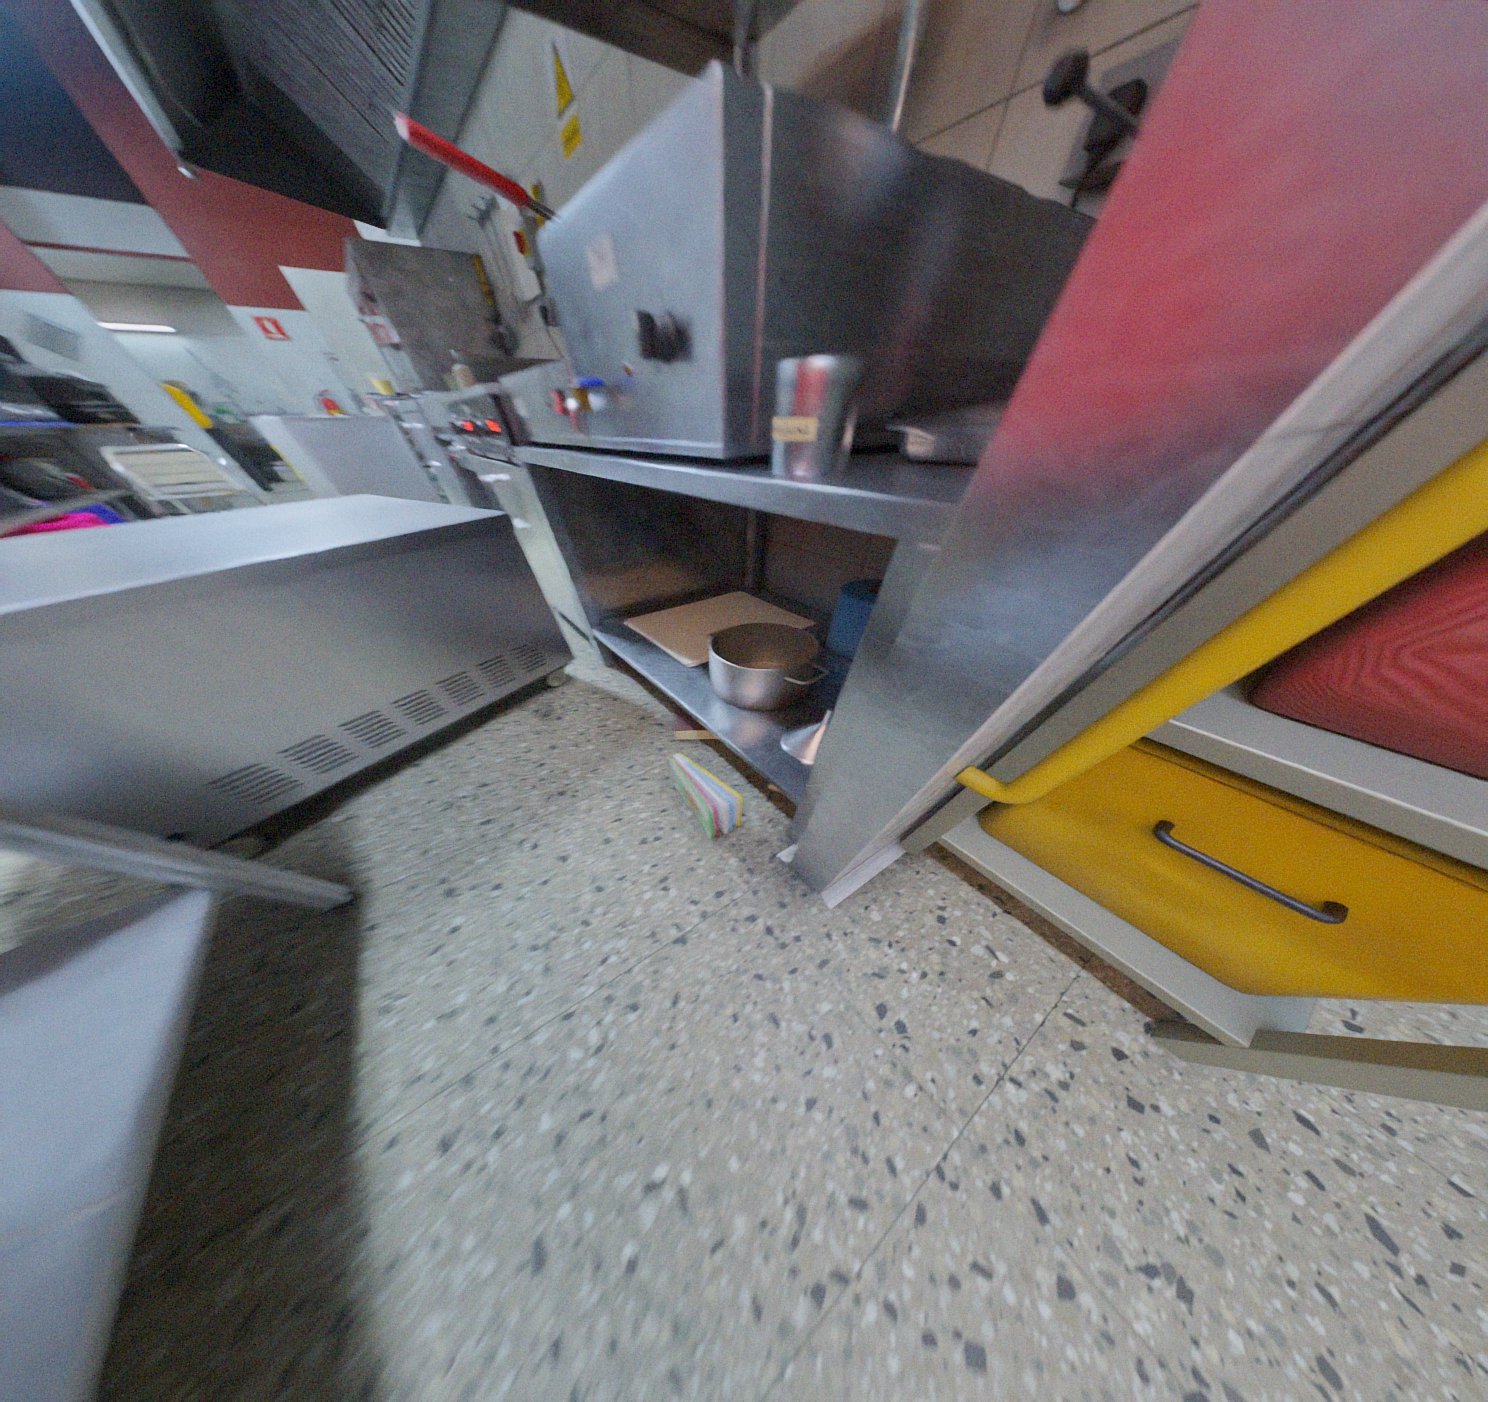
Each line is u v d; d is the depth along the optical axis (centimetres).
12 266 329.1
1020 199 35.4
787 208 27.3
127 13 122.0
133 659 52.1
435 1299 37.3
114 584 49.2
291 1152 45.1
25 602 44.7
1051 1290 37.0
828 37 60.0
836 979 57.6
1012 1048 51.0
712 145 23.8
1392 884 30.9
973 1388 33.4
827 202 28.2
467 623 86.5
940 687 24.2
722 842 76.5
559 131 107.9
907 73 49.0
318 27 126.7
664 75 80.4
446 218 185.4
